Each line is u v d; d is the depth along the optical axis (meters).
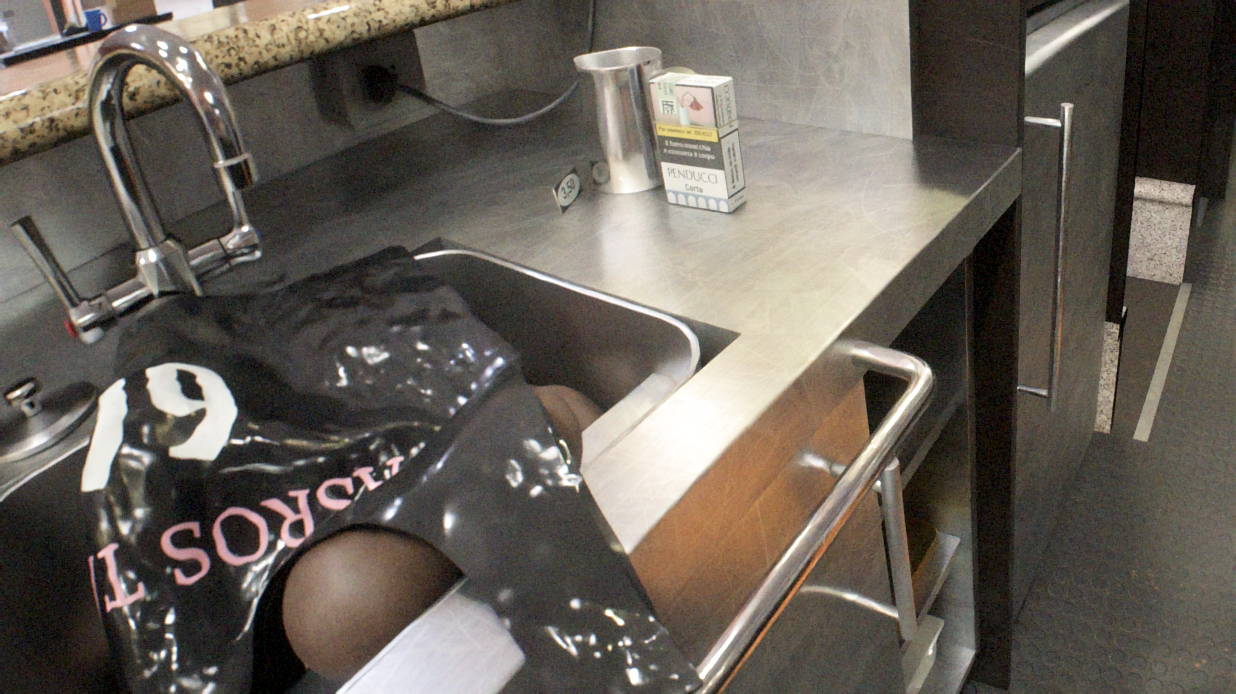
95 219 0.371
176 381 0.224
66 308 0.240
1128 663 0.987
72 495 0.213
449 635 0.189
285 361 0.302
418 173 0.536
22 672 0.145
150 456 0.190
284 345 0.309
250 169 0.277
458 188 0.509
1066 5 0.977
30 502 0.194
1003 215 0.632
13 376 0.247
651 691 0.196
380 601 0.191
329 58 0.543
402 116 0.646
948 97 0.604
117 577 0.168
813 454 0.396
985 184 0.534
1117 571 1.144
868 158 0.574
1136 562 1.160
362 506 0.209
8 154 0.230
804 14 0.598
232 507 0.213
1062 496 1.184
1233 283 1.990
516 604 0.198
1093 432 1.454
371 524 0.204
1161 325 1.804
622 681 0.195
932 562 0.761
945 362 0.693
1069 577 1.133
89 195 0.365
